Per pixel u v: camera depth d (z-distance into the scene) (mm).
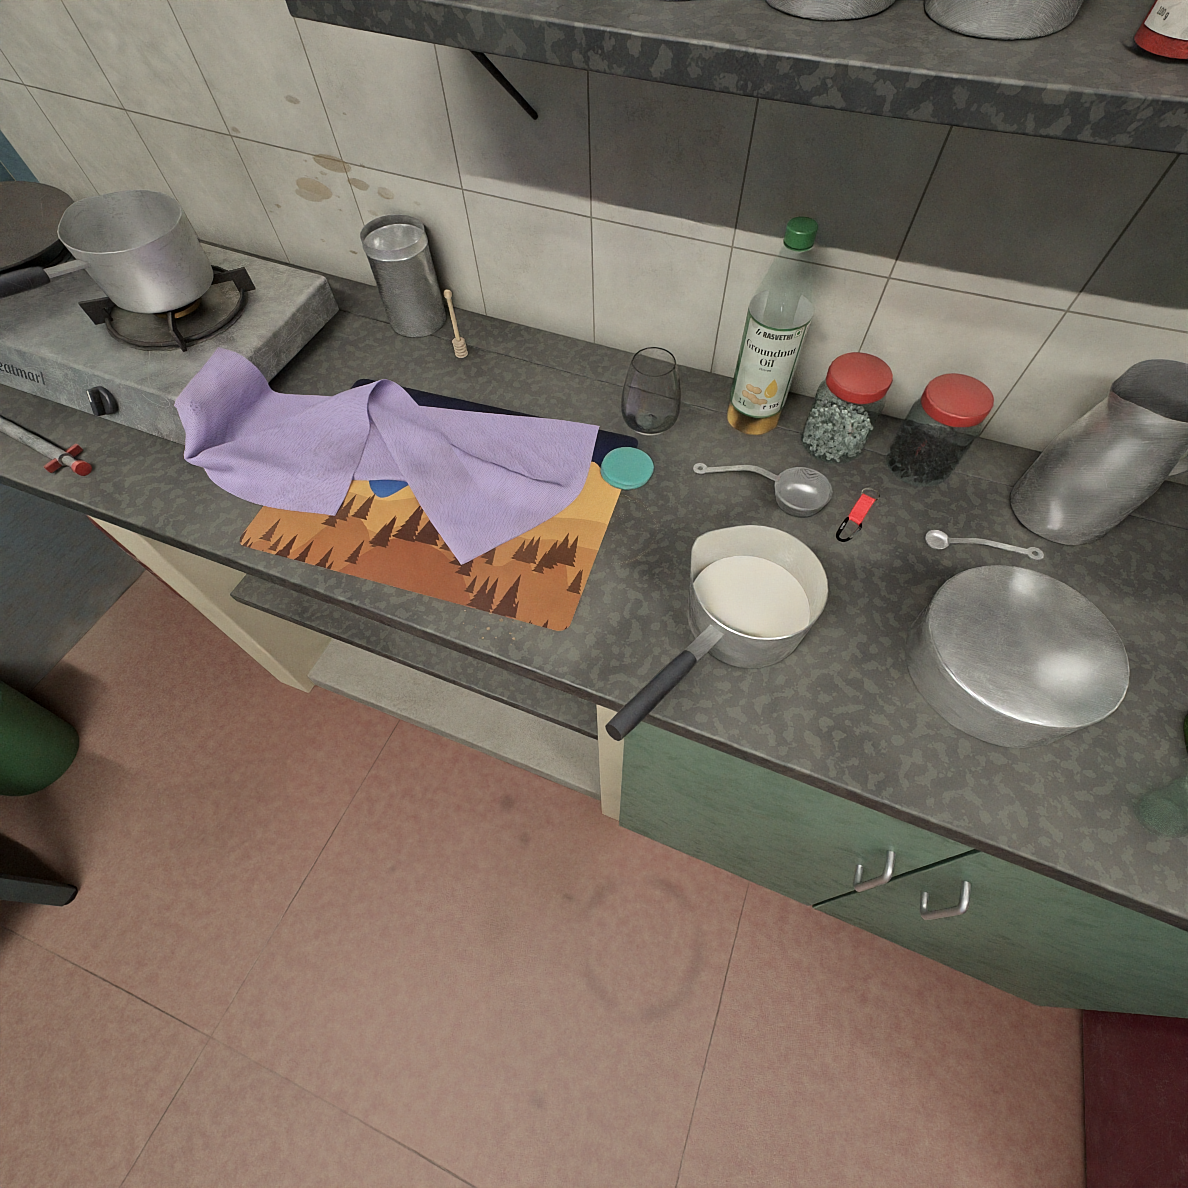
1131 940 745
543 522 855
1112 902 678
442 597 796
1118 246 688
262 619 1366
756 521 852
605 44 511
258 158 1012
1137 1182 1014
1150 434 683
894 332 846
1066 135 454
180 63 935
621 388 991
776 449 919
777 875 1175
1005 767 679
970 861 740
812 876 1081
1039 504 805
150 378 889
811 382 952
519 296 1028
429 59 796
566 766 1447
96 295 985
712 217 815
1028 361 814
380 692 1547
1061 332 773
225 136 1003
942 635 679
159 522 865
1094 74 441
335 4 566
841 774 677
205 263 920
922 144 678
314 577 816
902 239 755
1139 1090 1056
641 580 806
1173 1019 1034
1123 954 794
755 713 713
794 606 746
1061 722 629
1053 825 649
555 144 817
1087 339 769
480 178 893
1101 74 441
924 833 725
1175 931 676
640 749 878
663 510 865
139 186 1161
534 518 857
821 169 728
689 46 491
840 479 888
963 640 675
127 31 929
